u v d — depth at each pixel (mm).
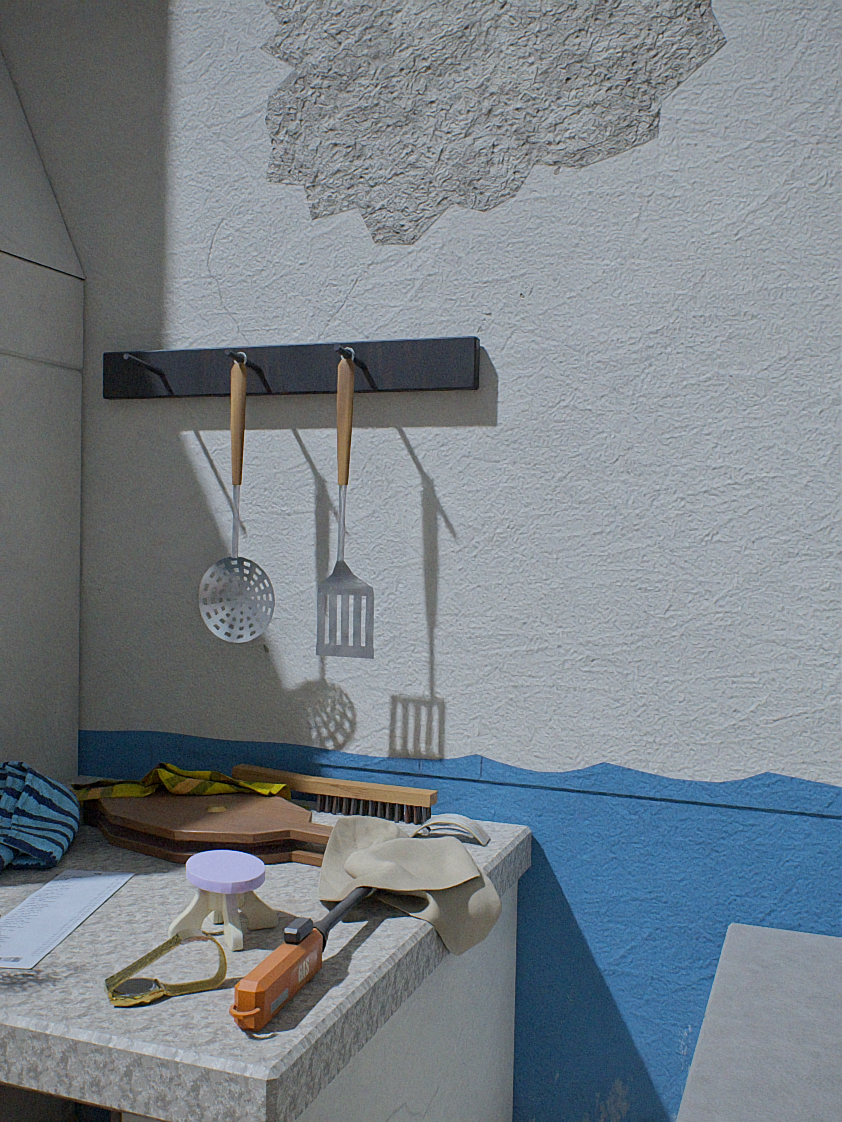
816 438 1164
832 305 1155
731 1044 911
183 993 798
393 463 1330
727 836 1204
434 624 1317
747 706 1194
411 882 980
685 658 1216
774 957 1101
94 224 1471
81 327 1469
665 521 1220
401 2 1311
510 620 1284
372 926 942
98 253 1469
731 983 1035
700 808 1214
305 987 814
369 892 963
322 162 1352
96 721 1487
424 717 1324
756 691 1191
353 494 1349
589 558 1250
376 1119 889
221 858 938
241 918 955
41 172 1482
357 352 1322
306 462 1370
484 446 1290
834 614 1161
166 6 1425
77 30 1473
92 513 1482
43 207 1451
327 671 1367
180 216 1425
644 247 1221
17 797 1150
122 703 1472
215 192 1406
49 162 1493
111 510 1471
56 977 823
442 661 1314
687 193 1204
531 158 1262
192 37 1413
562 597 1262
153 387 1421
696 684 1212
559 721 1266
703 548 1206
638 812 1237
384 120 1322
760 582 1187
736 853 1202
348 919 957
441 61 1296
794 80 1163
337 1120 816
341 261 1348
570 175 1248
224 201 1402
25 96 1505
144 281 1446
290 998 781
